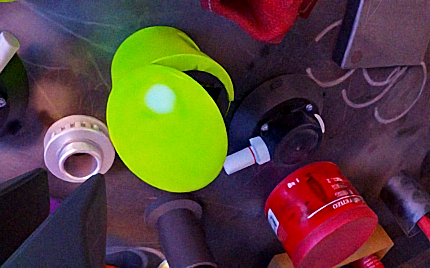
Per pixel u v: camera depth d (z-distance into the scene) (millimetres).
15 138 315
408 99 477
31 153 330
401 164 577
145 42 276
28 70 286
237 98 372
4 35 233
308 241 404
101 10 280
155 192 410
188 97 221
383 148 522
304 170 464
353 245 449
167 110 224
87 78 308
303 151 376
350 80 412
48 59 287
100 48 297
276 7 284
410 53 391
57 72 295
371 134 489
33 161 335
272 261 596
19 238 79
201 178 237
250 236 529
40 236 57
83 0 271
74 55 293
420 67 449
